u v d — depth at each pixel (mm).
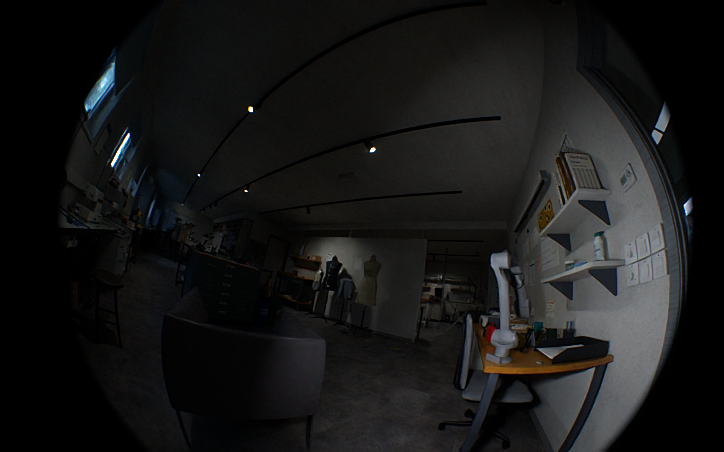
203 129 1795
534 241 1619
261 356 527
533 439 387
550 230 906
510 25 487
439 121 1549
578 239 741
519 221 1981
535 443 340
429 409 1064
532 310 1402
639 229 208
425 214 3653
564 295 779
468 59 883
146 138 1380
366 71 1171
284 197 3969
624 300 257
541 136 1138
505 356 547
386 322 3687
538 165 1354
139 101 588
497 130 1429
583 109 441
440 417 937
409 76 1162
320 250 5265
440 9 559
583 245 678
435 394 1321
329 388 1260
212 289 1736
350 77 1240
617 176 324
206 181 3563
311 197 3767
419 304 3514
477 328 1405
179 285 2377
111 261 616
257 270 2342
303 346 654
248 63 1005
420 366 2068
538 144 1250
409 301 3633
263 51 921
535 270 1536
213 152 2378
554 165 1010
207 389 338
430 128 1661
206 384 343
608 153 355
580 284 669
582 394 254
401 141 1925
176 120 1476
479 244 4824
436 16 630
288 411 522
